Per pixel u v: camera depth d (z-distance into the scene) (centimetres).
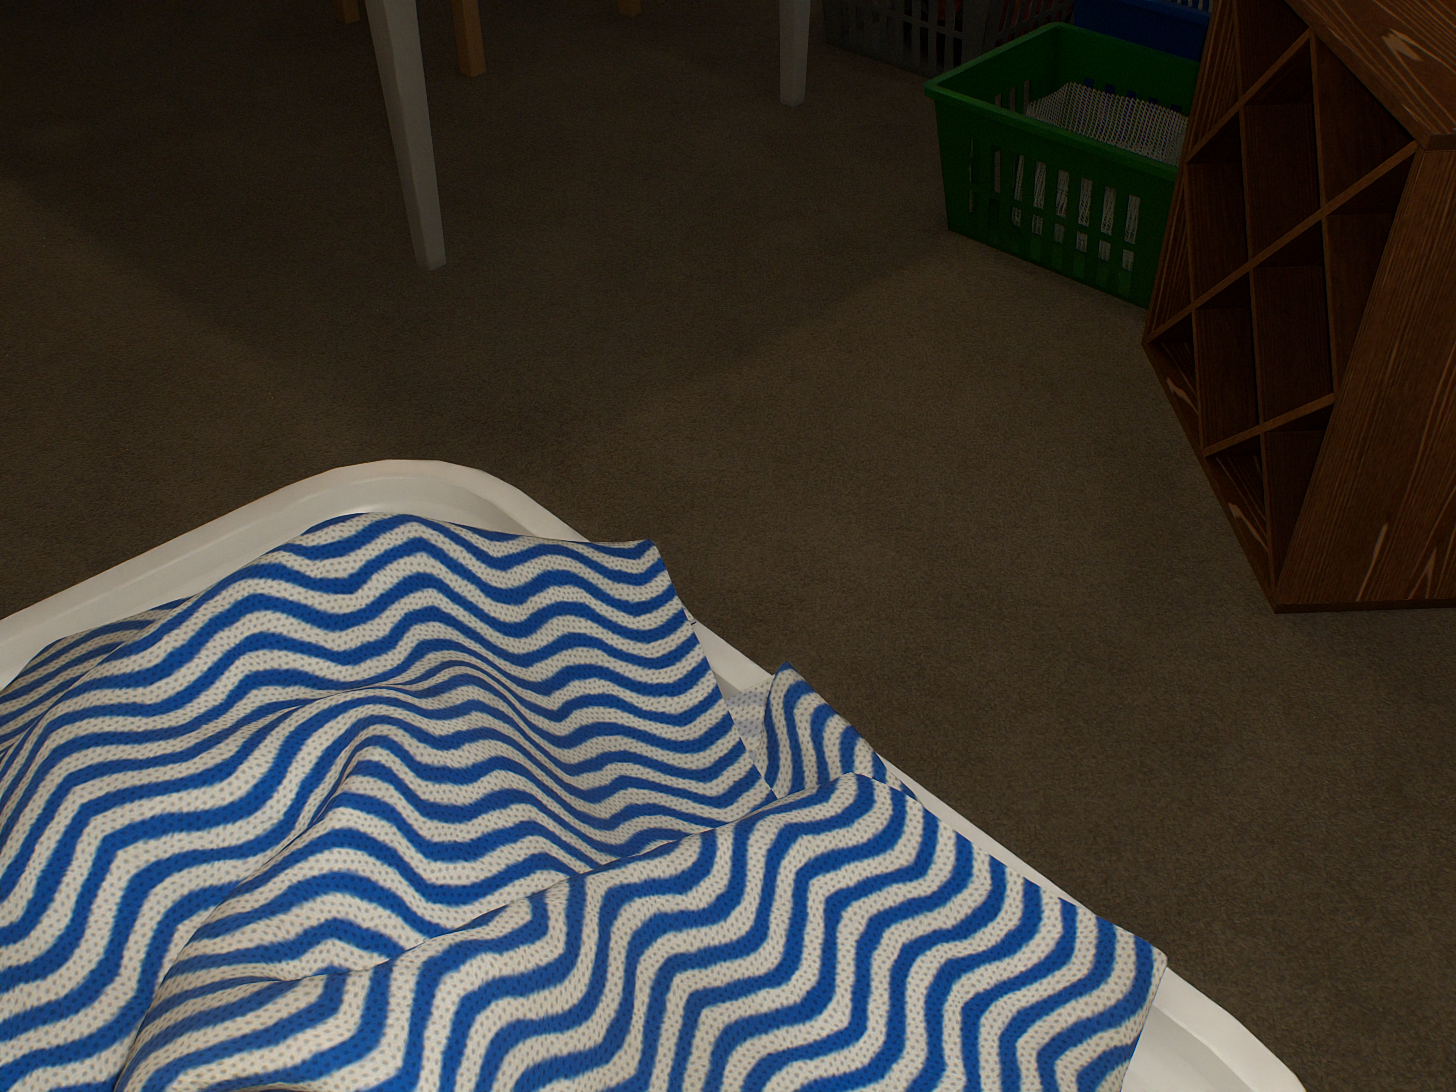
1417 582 148.7
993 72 209.5
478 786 36.8
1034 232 213.1
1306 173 154.3
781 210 220.1
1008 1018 36.6
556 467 171.0
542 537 51.5
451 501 54.3
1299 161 154.4
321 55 266.9
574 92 254.0
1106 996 36.5
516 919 32.5
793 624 150.1
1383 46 131.1
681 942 35.5
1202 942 120.6
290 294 201.7
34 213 220.0
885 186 225.9
